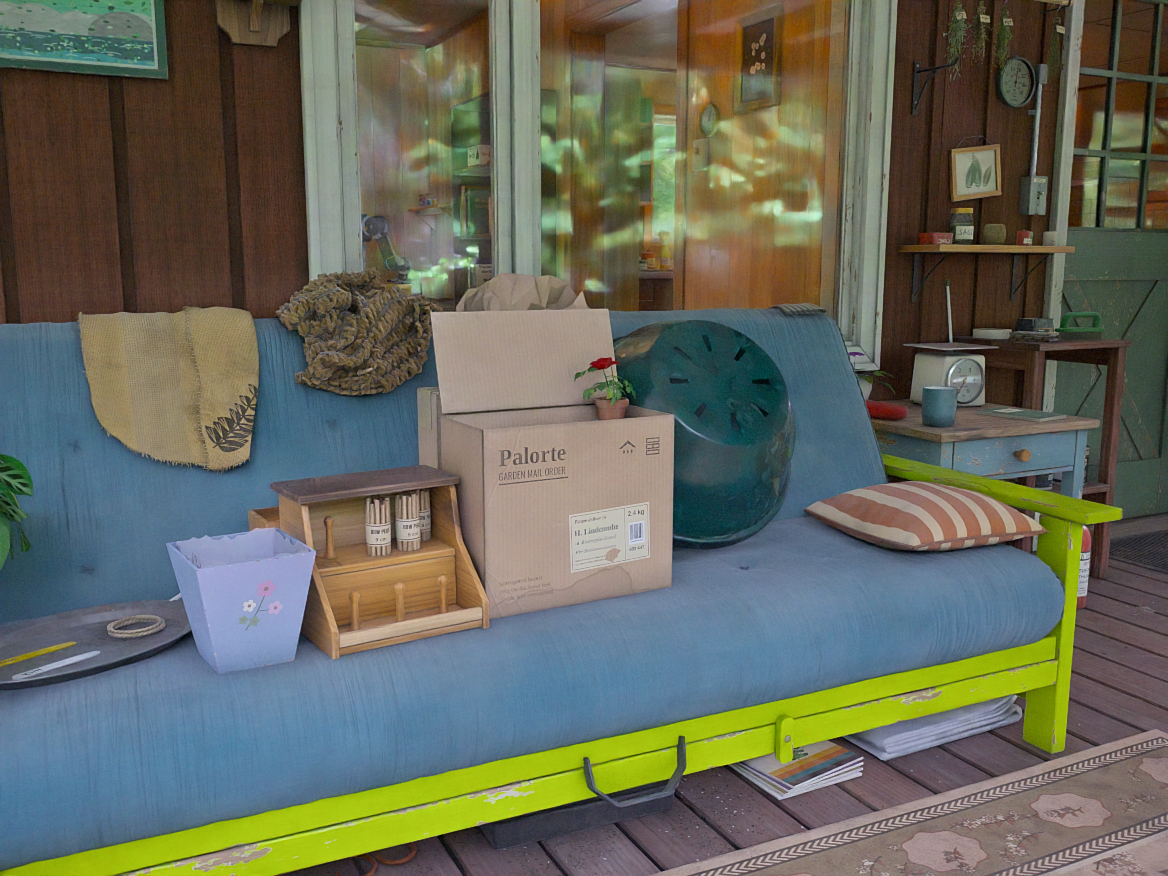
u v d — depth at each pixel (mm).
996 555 2002
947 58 3159
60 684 1371
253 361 1895
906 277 3218
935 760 2085
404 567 1598
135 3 2173
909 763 2073
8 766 1237
